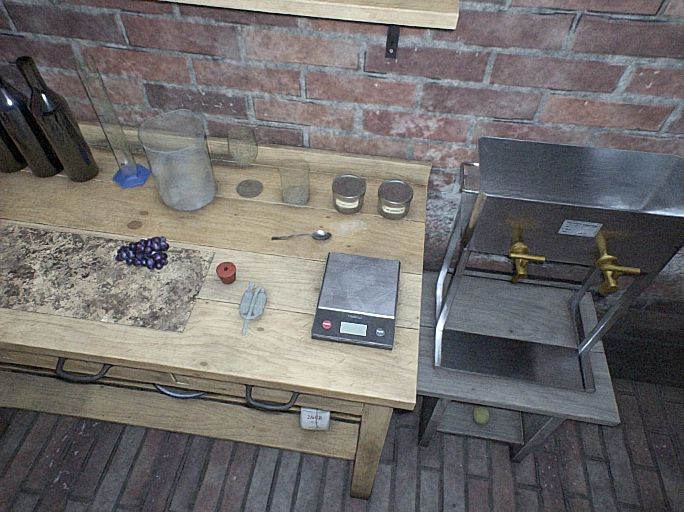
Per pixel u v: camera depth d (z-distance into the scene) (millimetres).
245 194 1197
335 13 760
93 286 1011
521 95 1033
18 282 1014
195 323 963
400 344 942
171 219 1138
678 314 1508
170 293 1004
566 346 1359
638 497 1589
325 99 1112
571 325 1400
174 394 1491
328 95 1102
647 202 1131
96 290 1005
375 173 1228
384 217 1154
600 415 1236
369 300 975
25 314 969
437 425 1505
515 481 1606
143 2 1006
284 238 1104
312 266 1059
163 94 1169
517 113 1066
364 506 1547
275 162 1251
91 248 1075
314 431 1510
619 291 1467
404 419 1724
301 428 1515
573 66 971
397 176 1224
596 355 1342
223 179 1229
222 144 1232
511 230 1011
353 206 1140
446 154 1177
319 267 1058
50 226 1116
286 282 1030
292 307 991
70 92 1211
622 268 976
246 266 1055
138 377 1063
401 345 941
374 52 1008
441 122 1112
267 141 1229
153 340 937
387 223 1145
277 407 968
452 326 1389
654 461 1661
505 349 1339
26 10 1061
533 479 1611
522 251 1041
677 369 1741
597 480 1617
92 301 988
